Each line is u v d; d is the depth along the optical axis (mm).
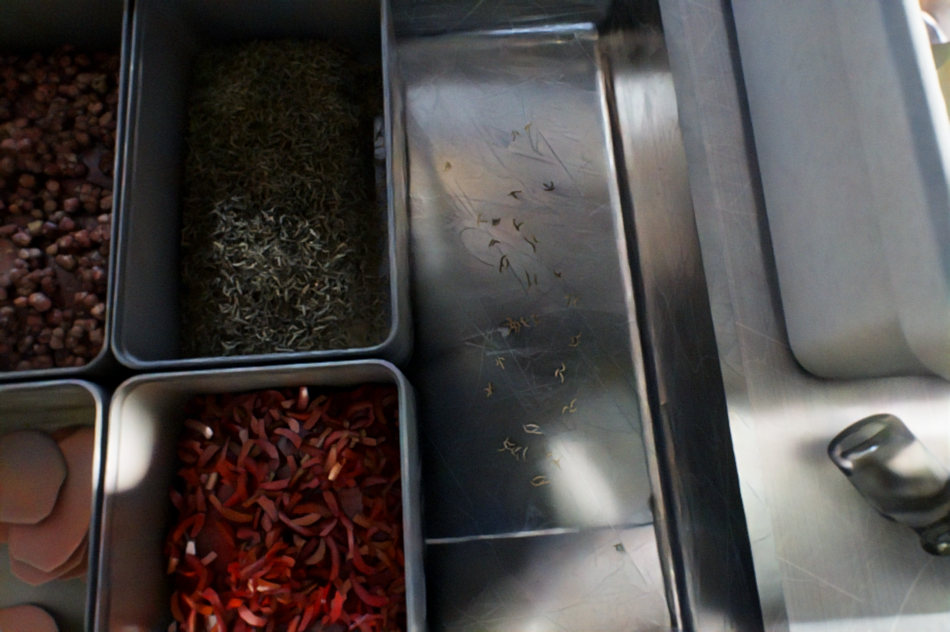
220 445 364
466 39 477
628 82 420
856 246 245
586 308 432
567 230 446
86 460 383
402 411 316
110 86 426
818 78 265
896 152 204
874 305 236
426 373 421
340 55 453
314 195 403
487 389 415
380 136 453
